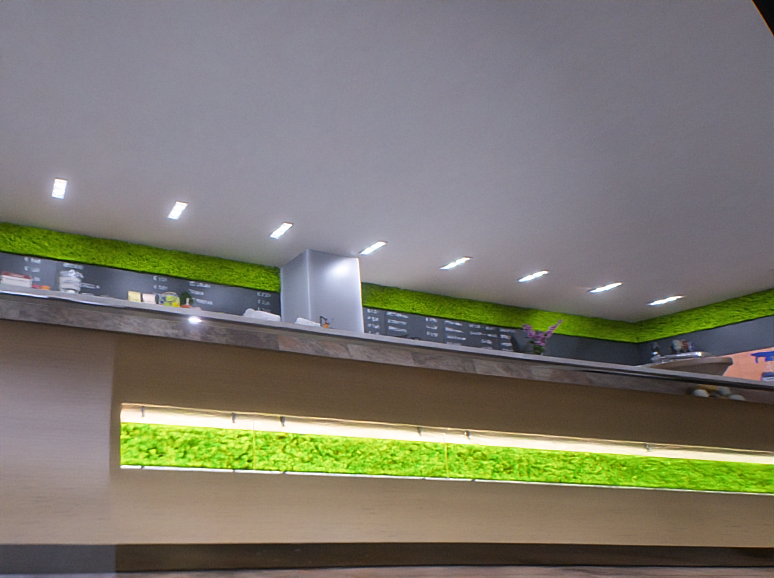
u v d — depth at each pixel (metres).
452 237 4.255
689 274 4.922
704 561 2.248
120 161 3.384
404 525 1.920
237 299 4.753
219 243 4.482
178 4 2.281
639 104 2.854
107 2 2.280
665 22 2.377
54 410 1.702
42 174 3.552
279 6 2.283
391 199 3.728
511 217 3.946
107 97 2.826
